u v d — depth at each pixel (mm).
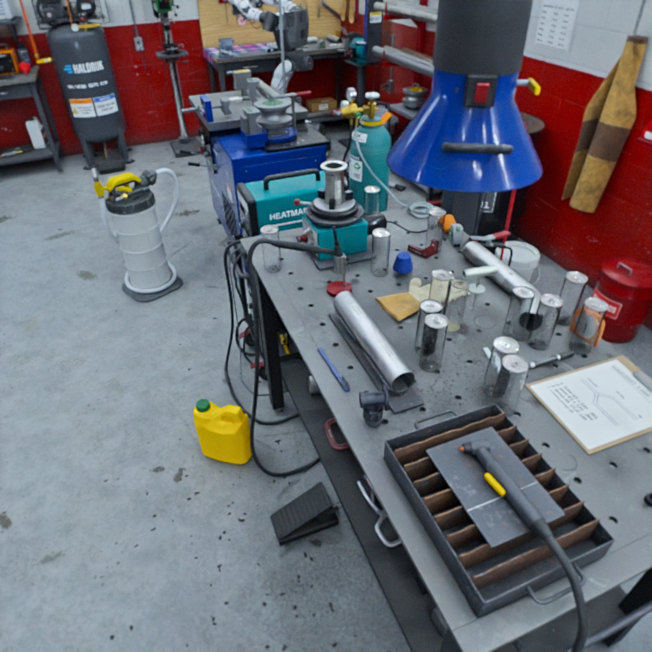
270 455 2172
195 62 5215
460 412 1186
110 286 3242
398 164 943
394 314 1471
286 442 2227
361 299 1556
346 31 5460
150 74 5124
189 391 2483
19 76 4314
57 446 2219
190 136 5632
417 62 3786
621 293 2543
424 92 4069
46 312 3027
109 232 2918
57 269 3423
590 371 1280
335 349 1372
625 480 1027
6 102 4786
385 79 4930
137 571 1772
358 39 4739
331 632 1607
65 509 1969
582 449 1093
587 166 2754
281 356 2412
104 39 4455
